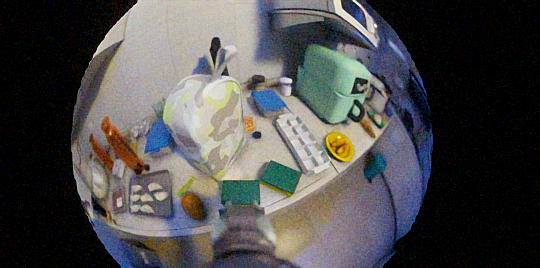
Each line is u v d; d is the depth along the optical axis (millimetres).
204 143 256
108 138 205
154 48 319
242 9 336
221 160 338
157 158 437
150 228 255
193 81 234
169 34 308
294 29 480
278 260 77
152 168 407
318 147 433
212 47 302
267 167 376
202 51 455
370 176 1039
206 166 312
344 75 335
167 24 255
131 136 531
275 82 717
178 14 239
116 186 323
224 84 248
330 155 425
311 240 825
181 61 446
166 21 237
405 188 443
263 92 582
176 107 221
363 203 931
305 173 380
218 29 396
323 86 454
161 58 381
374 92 498
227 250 87
